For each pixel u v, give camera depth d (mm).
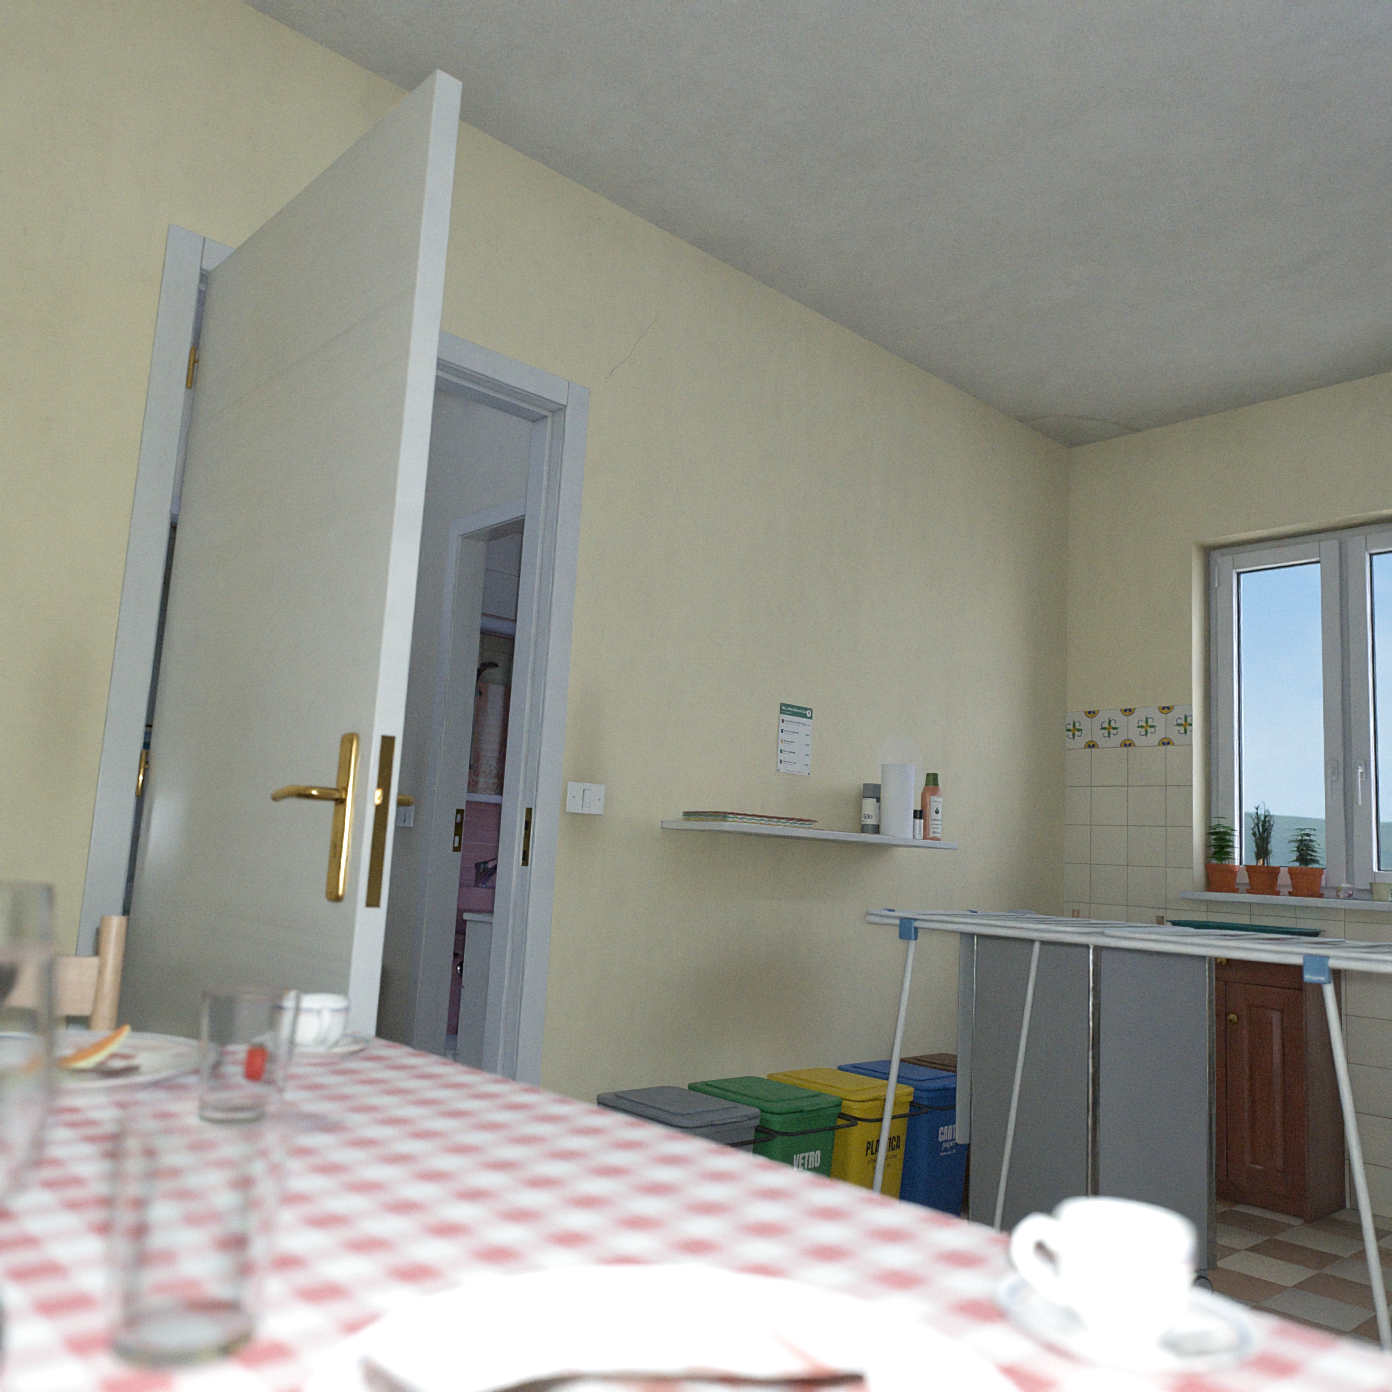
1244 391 4151
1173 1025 2778
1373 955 1711
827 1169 2950
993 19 2420
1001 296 3571
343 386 1815
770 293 3595
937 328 3804
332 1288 565
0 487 2121
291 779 1759
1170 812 4276
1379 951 1840
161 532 2298
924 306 3662
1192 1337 546
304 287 1991
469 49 2601
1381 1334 1666
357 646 1656
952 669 4128
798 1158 2877
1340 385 4041
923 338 3881
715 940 3261
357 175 1888
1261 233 3150
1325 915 3845
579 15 2476
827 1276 620
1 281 2143
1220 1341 534
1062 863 4551
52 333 2197
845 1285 608
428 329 1683
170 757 2164
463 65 2655
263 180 2500
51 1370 464
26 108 2191
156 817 2176
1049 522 4650
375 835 1575
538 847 2861
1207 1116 2791
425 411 1671
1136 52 2493
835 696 3683
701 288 3390
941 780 4041
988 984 3004
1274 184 2929
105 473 2245
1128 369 4027
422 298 1679
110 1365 471
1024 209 3100
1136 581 4500
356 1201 704
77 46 2260
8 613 2116
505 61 2634
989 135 2799
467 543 4265
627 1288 531
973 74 2590
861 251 3357
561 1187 757
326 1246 623
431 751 4173
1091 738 4549
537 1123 932
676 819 3191
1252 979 3678
